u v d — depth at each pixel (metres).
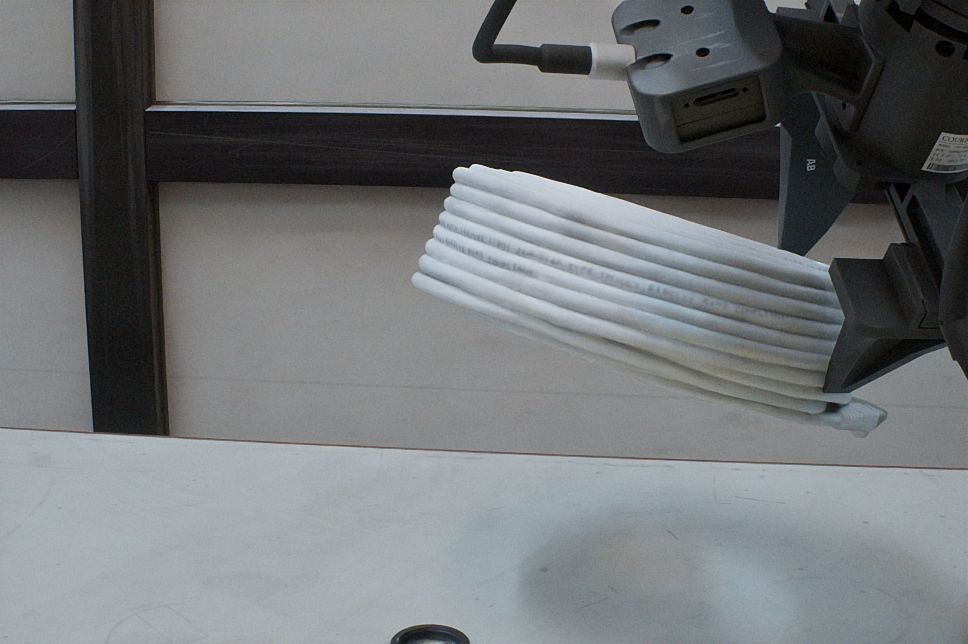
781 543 0.730
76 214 1.456
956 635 0.644
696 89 0.483
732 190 1.372
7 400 1.517
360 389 1.482
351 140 1.388
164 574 0.693
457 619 0.661
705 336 0.558
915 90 0.496
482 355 1.462
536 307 0.566
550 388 1.465
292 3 1.383
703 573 0.701
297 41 1.392
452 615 0.664
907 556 0.715
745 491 0.785
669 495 0.781
